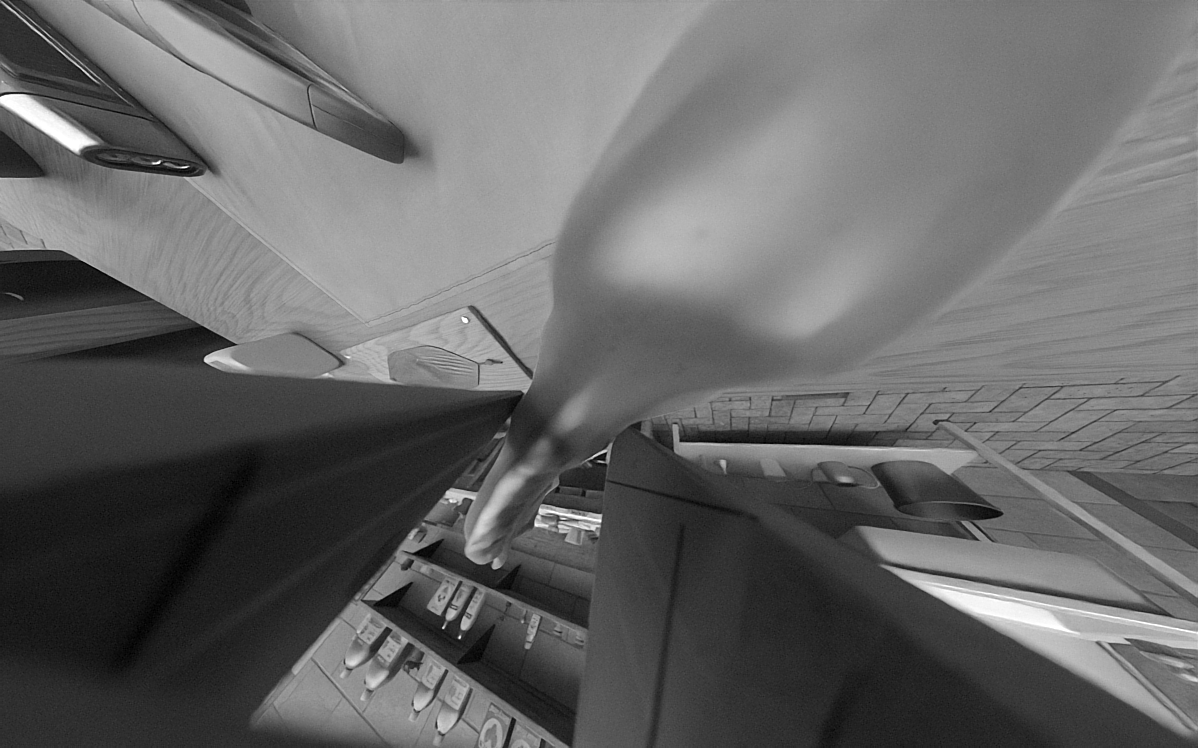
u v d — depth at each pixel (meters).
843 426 1.324
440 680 1.175
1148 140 0.080
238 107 0.132
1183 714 0.661
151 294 0.329
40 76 0.115
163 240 0.236
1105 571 0.681
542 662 1.193
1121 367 0.133
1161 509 1.011
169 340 0.416
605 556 0.052
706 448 1.484
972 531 1.084
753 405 1.360
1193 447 0.960
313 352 0.324
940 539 0.834
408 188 0.145
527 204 0.137
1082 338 0.127
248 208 0.183
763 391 0.208
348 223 0.173
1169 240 0.095
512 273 0.175
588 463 2.039
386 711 1.216
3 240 1.867
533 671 1.176
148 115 0.140
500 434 2.217
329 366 0.337
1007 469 0.907
